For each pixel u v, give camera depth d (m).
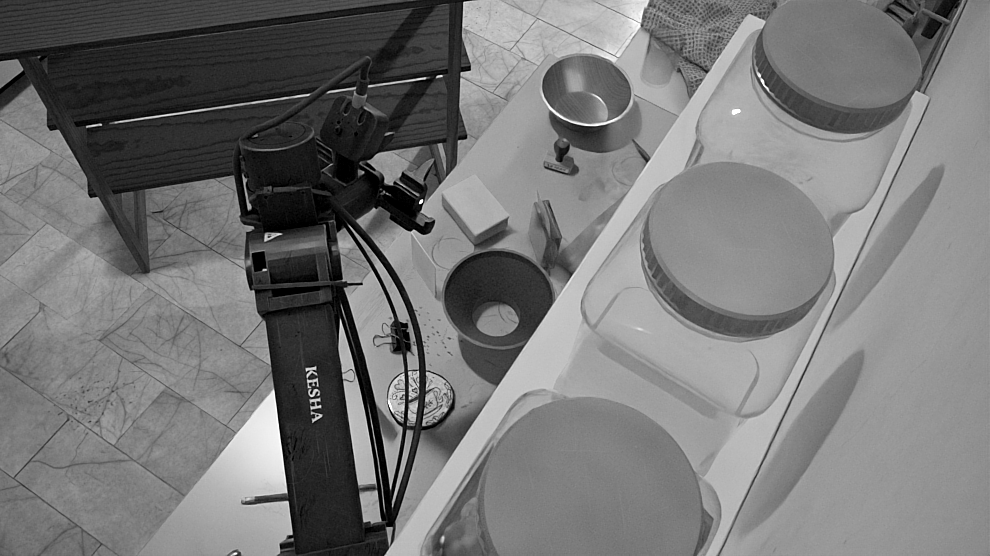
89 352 2.095
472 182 1.327
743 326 0.454
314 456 0.648
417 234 1.314
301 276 0.674
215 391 2.068
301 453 0.647
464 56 1.927
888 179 0.788
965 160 0.539
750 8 1.651
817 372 0.634
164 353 2.108
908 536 0.295
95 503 1.917
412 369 1.202
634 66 1.574
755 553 0.505
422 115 2.146
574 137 1.430
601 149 1.421
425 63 1.908
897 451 0.356
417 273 1.280
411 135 2.112
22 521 1.887
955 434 0.304
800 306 0.452
